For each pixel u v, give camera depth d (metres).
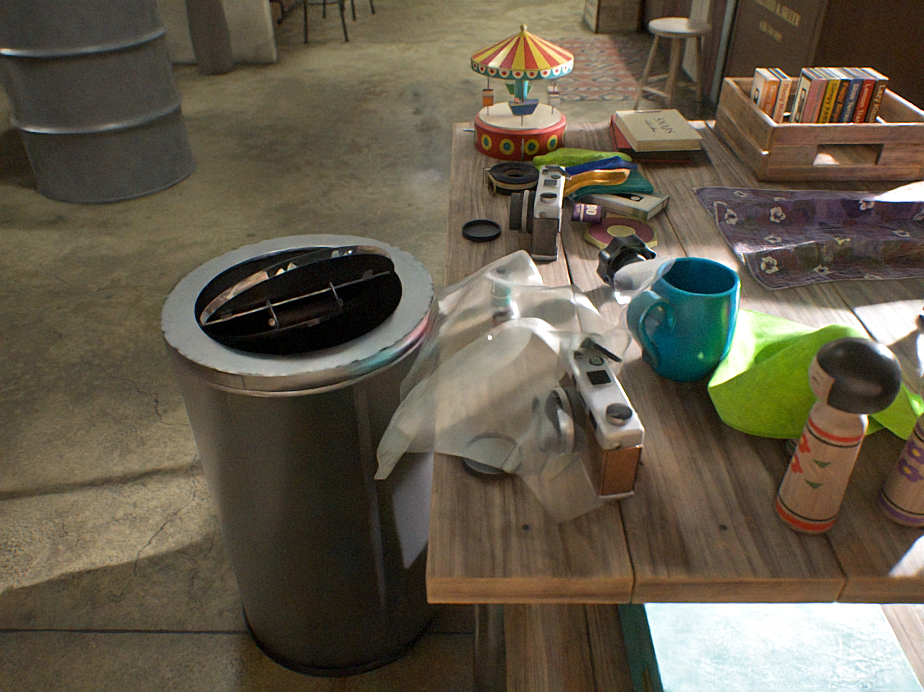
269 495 1.021
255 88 4.098
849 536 0.592
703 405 0.727
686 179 1.184
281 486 1.006
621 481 0.612
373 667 1.268
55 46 2.537
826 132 1.127
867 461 0.661
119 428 1.791
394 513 1.106
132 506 1.584
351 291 1.144
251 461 0.989
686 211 1.087
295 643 1.228
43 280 2.381
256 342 1.248
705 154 1.272
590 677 1.053
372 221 2.710
